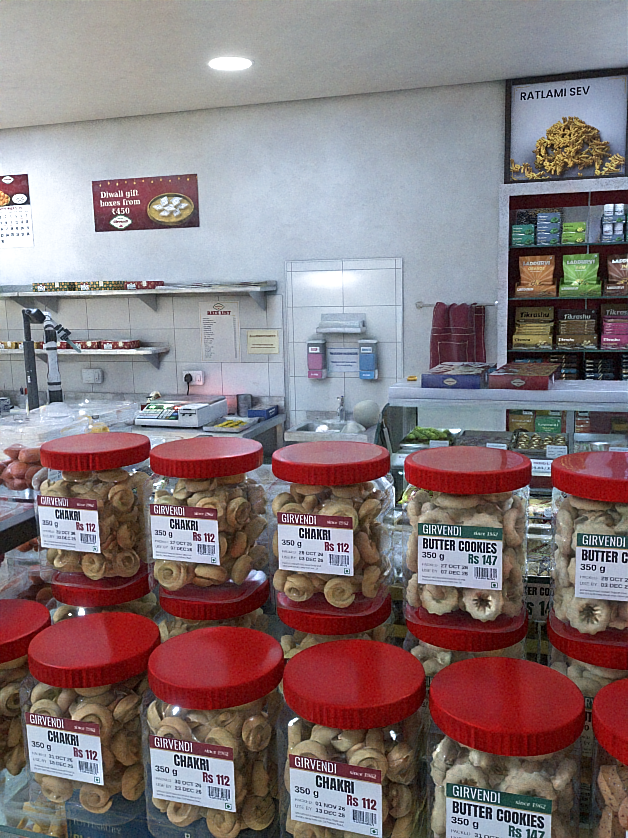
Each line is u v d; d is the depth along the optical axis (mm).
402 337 4422
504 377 2740
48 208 4970
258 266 4615
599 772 584
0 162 5018
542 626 868
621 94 3883
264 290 4419
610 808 557
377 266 4399
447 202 4232
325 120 4353
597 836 606
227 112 4514
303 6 2879
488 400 2769
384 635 786
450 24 3131
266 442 4792
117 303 4931
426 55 3564
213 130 4557
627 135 3893
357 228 4402
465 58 3631
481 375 2783
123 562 816
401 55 3554
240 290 4395
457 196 4211
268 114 4444
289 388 4678
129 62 3553
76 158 4852
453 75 3936
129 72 3722
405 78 3971
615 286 3811
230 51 3422
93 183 4841
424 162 4232
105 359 5026
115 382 5032
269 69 3733
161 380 4930
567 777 553
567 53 3591
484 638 686
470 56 3599
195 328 4799
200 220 4676
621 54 3632
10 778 2751
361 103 4279
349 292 4472
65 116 4661
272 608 935
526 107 4023
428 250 4305
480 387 2773
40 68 3613
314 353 4544
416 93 4184
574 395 2677
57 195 4935
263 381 4724
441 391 2812
